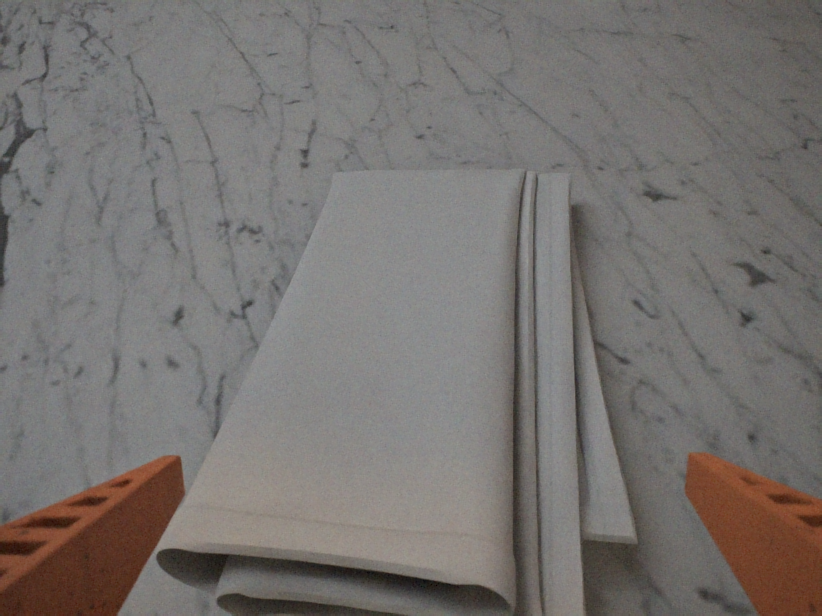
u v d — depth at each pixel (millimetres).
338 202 289
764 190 333
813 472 230
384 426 181
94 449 248
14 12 510
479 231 254
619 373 262
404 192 300
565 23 462
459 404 179
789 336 271
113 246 324
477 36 454
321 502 161
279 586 154
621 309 284
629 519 185
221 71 436
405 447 172
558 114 386
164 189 353
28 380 271
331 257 251
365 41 456
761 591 95
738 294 287
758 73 408
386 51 445
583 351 235
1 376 273
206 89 421
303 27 474
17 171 369
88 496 103
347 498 161
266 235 325
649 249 308
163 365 273
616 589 207
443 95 405
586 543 217
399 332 215
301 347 207
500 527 151
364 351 209
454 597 155
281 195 346
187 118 399
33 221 339
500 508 155
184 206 343
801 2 469
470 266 234
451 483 158
